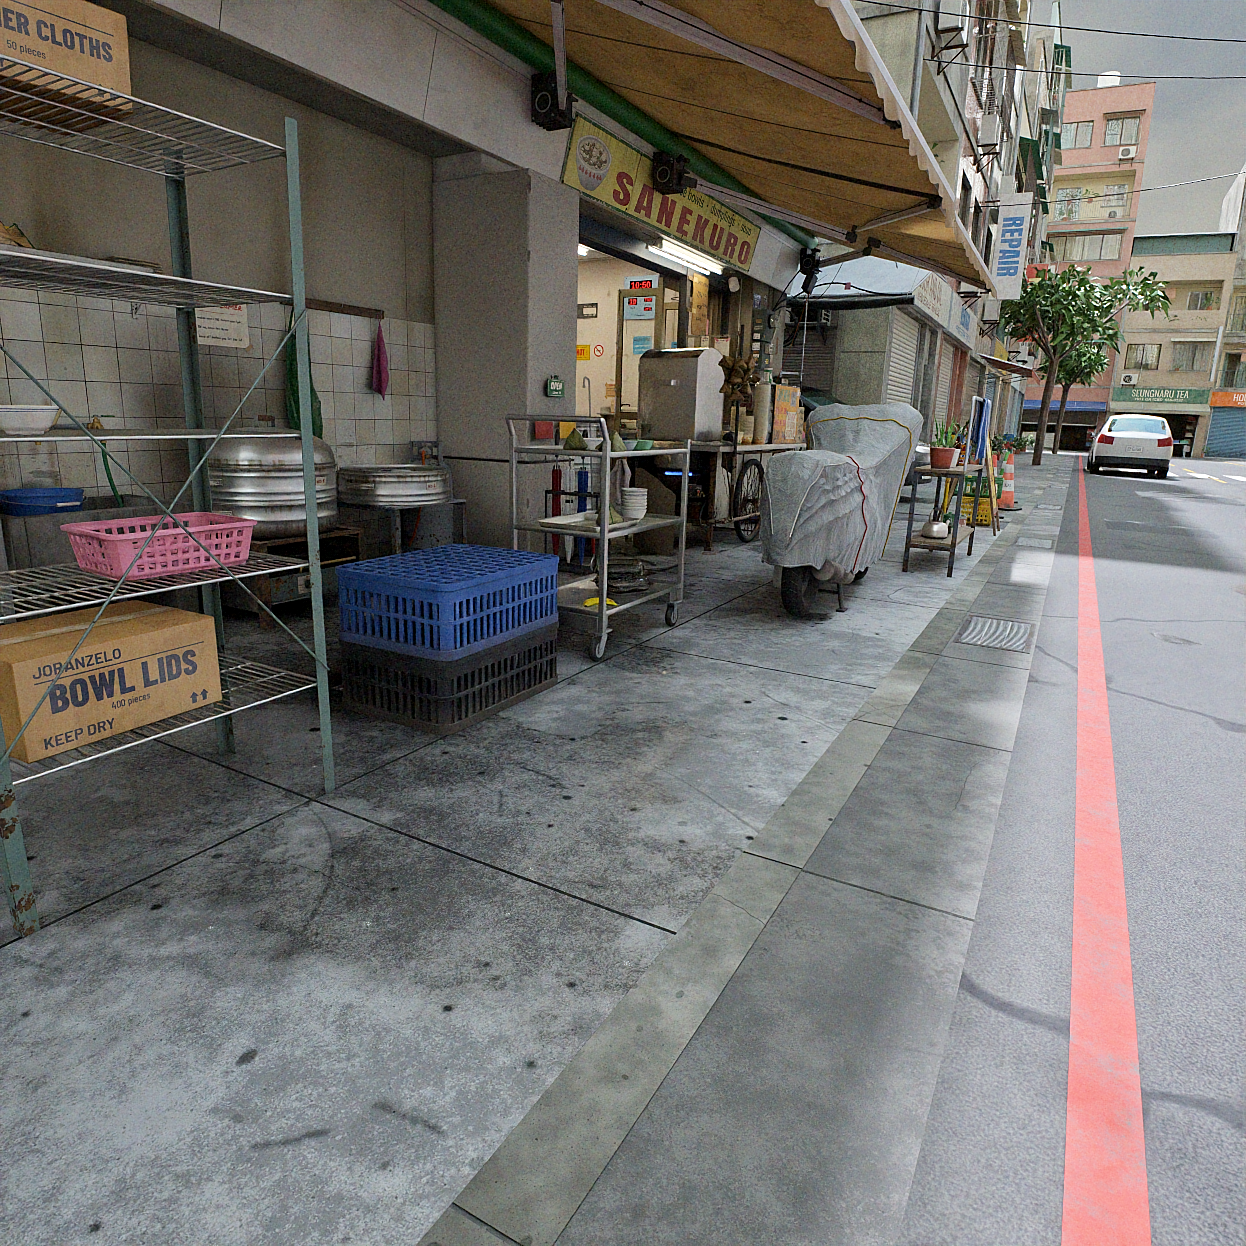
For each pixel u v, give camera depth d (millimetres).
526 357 4823
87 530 1638
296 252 1725
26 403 3169
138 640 1623
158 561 1679
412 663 2425
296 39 3515
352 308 4498
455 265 4938
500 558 2780
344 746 2328
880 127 4161
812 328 12544
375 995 1337
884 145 4518
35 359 3173
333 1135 1069
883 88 3385
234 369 3949
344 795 2033
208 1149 1037
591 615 3179
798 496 3526
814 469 3525
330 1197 981
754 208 6561
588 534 3109
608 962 1442
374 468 4655
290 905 1572
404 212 4743
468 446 5173
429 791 2072
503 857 1775
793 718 2670
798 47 3352
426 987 1361
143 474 3633
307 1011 1294
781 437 6822
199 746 2289
